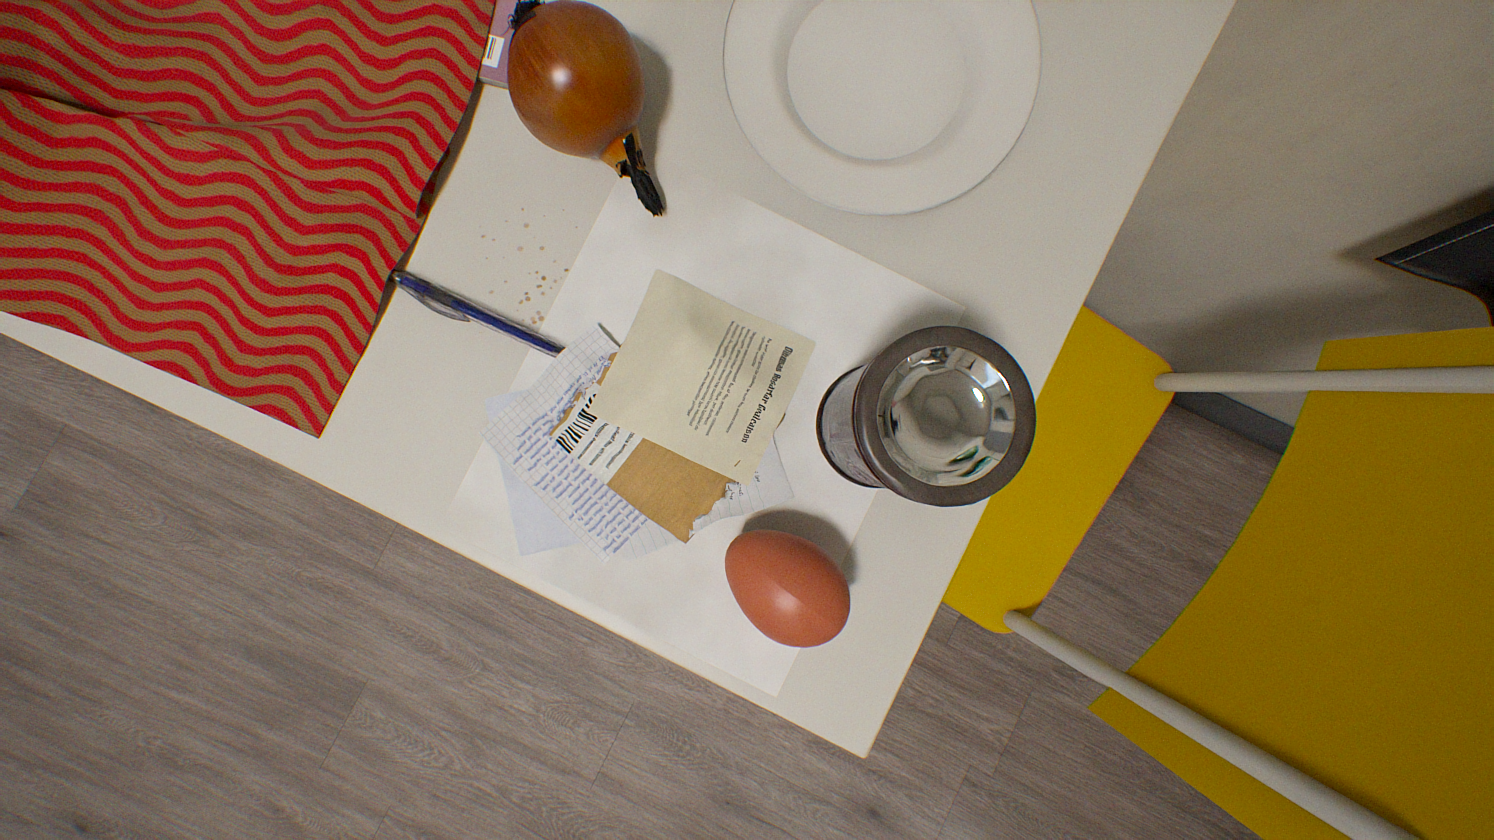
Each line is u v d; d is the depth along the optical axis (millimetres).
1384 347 459
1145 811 1070
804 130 351
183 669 1078
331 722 1075
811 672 349
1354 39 415
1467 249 478
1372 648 382
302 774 1071
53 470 1091
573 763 1072
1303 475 473
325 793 1070
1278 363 823
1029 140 362
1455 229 469
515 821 1068
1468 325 612
